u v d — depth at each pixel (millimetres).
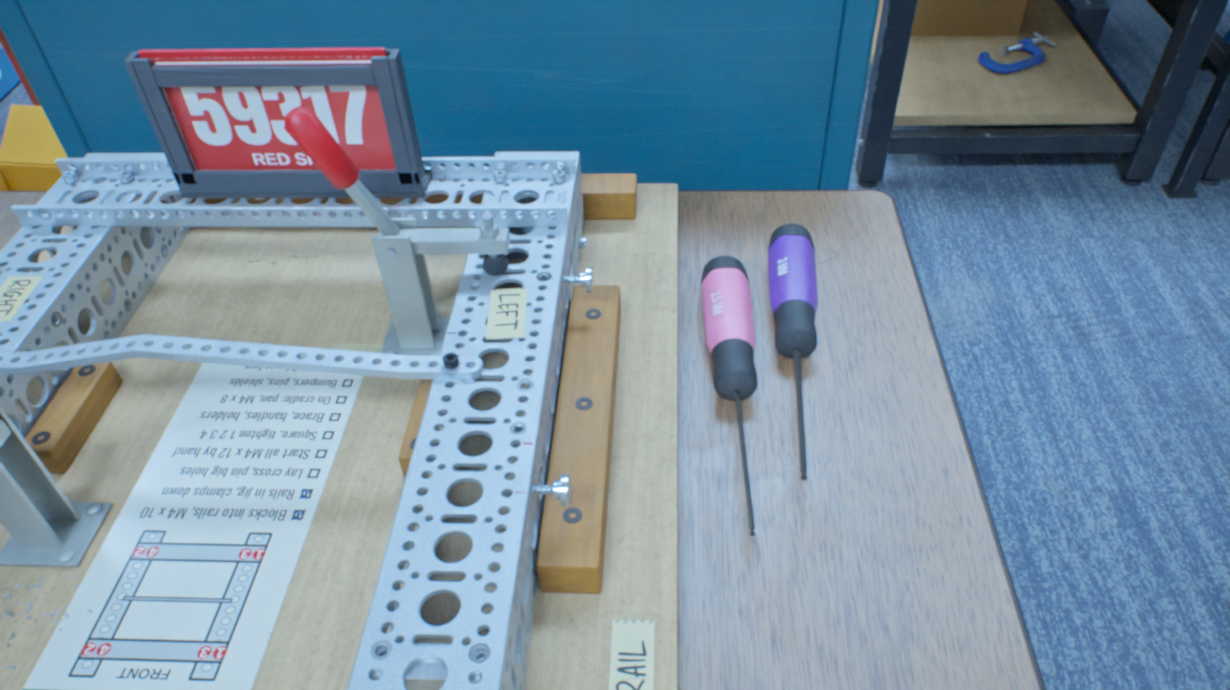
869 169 1868
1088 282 1653
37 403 428
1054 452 1370
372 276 516
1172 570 1217
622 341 468
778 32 586
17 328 423
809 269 503
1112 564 1227
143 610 364
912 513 408
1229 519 1272
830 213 579
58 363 392
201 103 457
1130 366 1495
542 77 617
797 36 587
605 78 615
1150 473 1335
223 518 396
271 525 392
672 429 423
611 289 468
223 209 466
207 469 416
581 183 528
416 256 445
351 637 352
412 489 343
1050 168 1926
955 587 381
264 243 544
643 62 605
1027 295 1633
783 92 614
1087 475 1337
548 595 361
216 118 462
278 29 604
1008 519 1286
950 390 463
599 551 352
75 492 410
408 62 615
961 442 437
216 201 553
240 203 485
